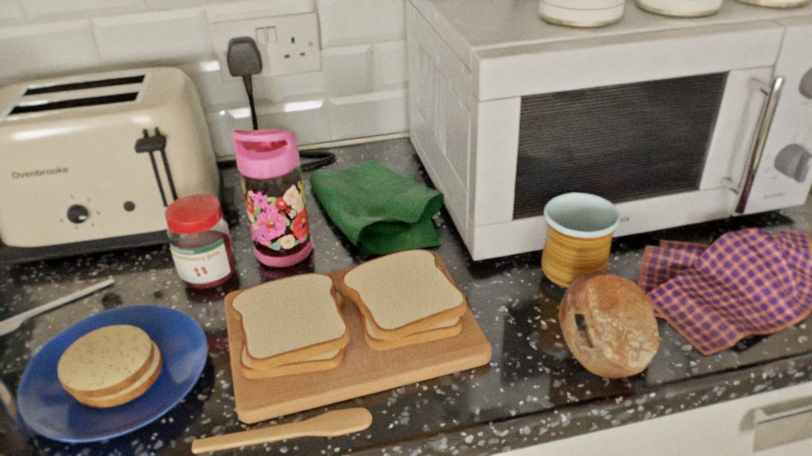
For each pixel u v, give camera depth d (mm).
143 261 799
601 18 667
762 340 651
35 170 730
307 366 612
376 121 1032
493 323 687
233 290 747
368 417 585
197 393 621
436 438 570
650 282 726
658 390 604
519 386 615
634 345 592
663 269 742
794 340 649
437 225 841
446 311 643
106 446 574
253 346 612
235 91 954
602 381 616
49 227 772
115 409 600
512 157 684
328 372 617
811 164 756
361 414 588
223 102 959
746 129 733
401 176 929
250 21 894
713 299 690
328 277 694
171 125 741
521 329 678
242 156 701
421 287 675
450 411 594
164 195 775
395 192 891
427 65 830
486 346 638
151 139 719
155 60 904
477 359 630
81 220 762
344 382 606
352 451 562
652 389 605
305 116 1001
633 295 623
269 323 638
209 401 613
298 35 920
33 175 732
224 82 935
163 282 764
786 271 696
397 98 1018
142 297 742
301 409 597
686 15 690
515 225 736
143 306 699
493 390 612
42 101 753
